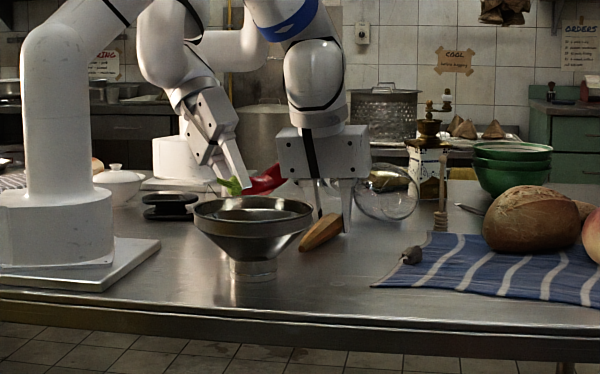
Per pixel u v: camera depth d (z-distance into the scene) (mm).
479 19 3287
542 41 3598
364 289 806
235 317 753
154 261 912
